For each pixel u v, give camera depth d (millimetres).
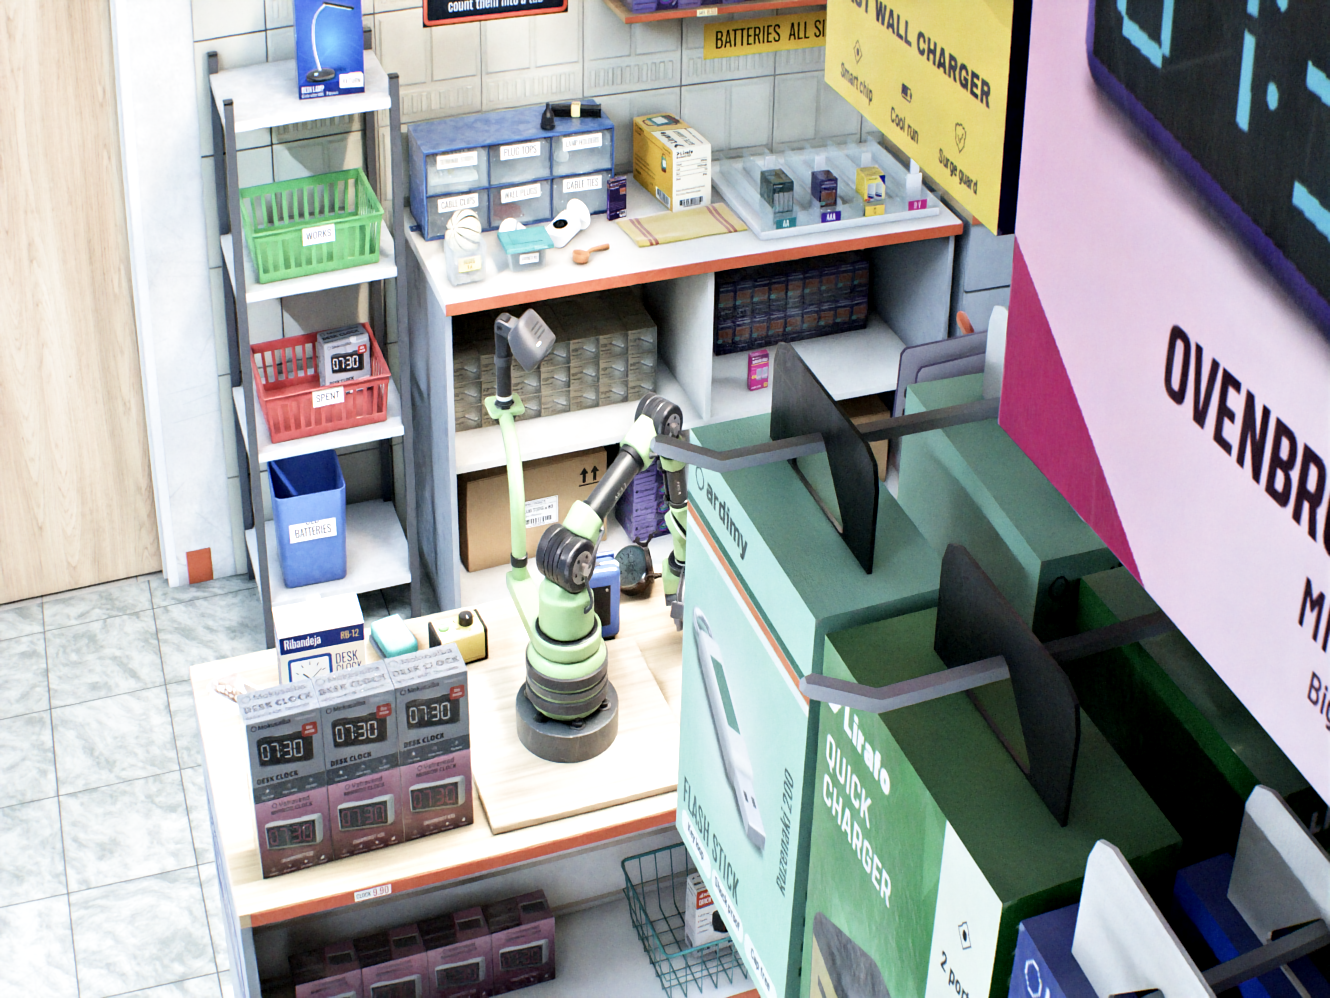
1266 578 259
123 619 4911
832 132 5196
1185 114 263
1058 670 305
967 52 325
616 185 4718
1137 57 273
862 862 352
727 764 424
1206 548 274
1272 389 251
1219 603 272
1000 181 320
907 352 740
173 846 4187
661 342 5087
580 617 2868
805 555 378
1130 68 275
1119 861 267
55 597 4986
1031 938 288
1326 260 234
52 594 4998
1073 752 303
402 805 2760
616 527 5108
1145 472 289
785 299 5129
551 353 4762
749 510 391
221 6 4399
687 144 4745
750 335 5134
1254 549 261
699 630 430
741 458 380
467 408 4744
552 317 4873
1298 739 255
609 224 4733
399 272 4474
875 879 347
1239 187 252
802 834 386
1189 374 272
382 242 4583
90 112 4468
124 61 4372
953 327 5017
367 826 2749
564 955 3185
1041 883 299
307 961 2972
